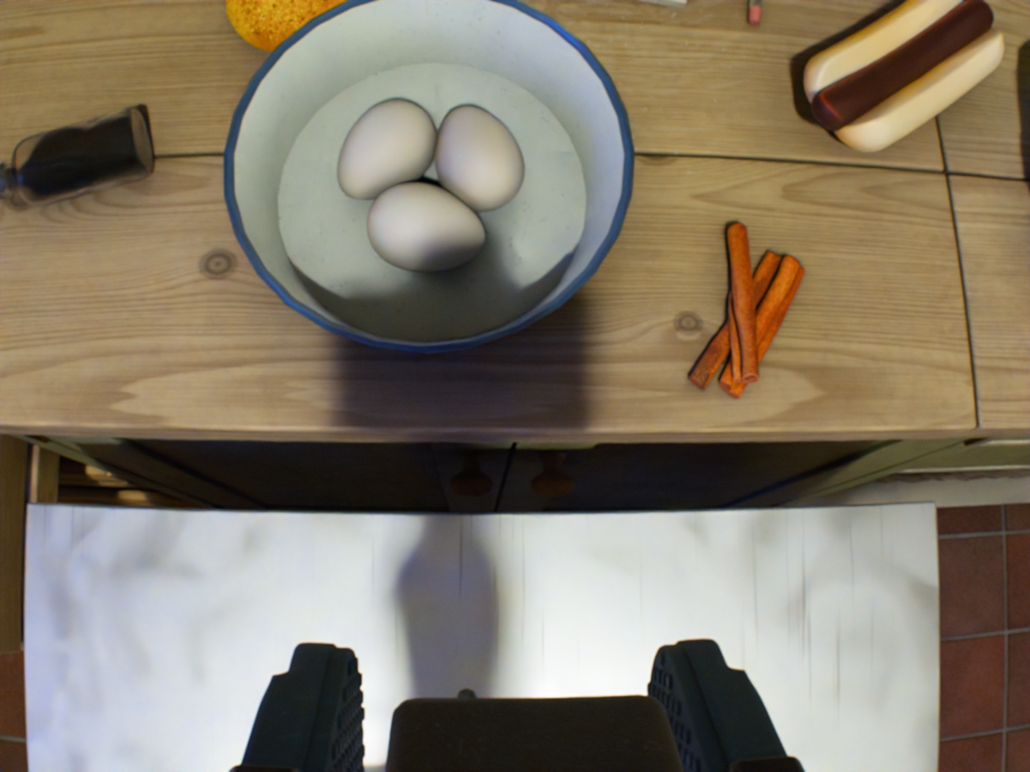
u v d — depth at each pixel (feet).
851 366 1.622
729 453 2.525
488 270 1.614
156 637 1.738
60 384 1.573
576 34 1.744
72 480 3.140
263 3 1.622
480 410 1.587
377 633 1.757
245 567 1.774
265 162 1.575
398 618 1.764
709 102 1.722
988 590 4.462
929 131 1.730
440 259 1.522
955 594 4.455
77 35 1.722
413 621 1.764
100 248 1.628
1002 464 2.774
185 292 1.614
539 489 2.311
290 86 1.569
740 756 0.459
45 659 1.717
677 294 1.639
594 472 2.883
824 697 1.751
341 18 1.537
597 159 1.591
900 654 1.771
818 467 2.856
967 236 1.685
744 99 1.726
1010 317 1.653
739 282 1.595
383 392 1.588
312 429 1.574
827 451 2.523
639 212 1.669
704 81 1.731
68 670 1.715
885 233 1.678
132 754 1.686
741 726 0.485
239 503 3.746
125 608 1.748
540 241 1.628
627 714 0.349
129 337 1.595
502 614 1.772
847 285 1.654
